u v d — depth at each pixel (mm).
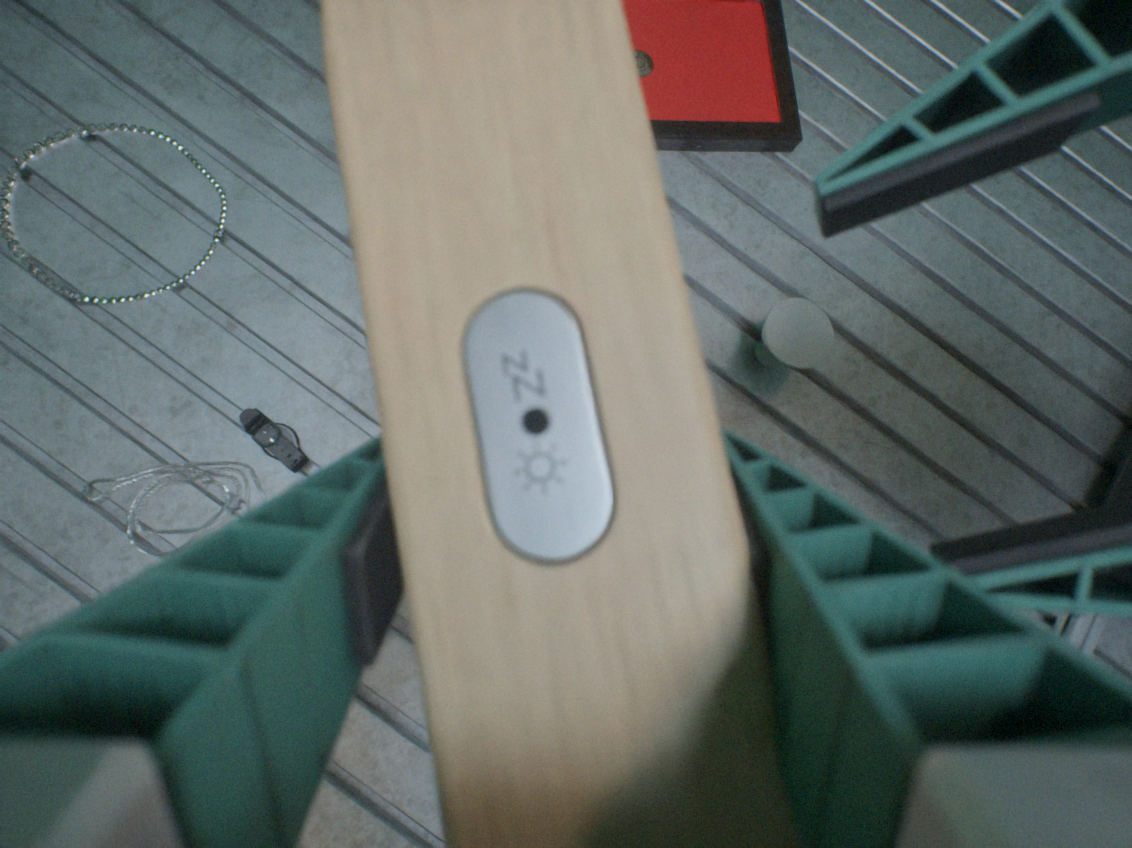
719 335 501
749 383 497
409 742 417
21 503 409
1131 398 546
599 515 68
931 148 83
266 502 72
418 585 69
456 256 73
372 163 76
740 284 511
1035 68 88
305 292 472
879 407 509
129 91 480
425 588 69
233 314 449
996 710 51
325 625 63
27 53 461
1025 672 50
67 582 413
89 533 411
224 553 66
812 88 555
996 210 568
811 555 66
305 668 59
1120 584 85
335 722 66
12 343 436
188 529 418
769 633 67
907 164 86
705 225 518
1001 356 534
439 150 75
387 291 73
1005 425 523
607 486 68
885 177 86
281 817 54
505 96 76
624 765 65
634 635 67
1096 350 549
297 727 57
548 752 66
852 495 493
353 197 76
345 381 452
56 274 438
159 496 421
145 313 441
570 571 68
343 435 445
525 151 75
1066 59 81
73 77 463
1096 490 525
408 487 70
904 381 530
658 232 72
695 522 68
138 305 441
